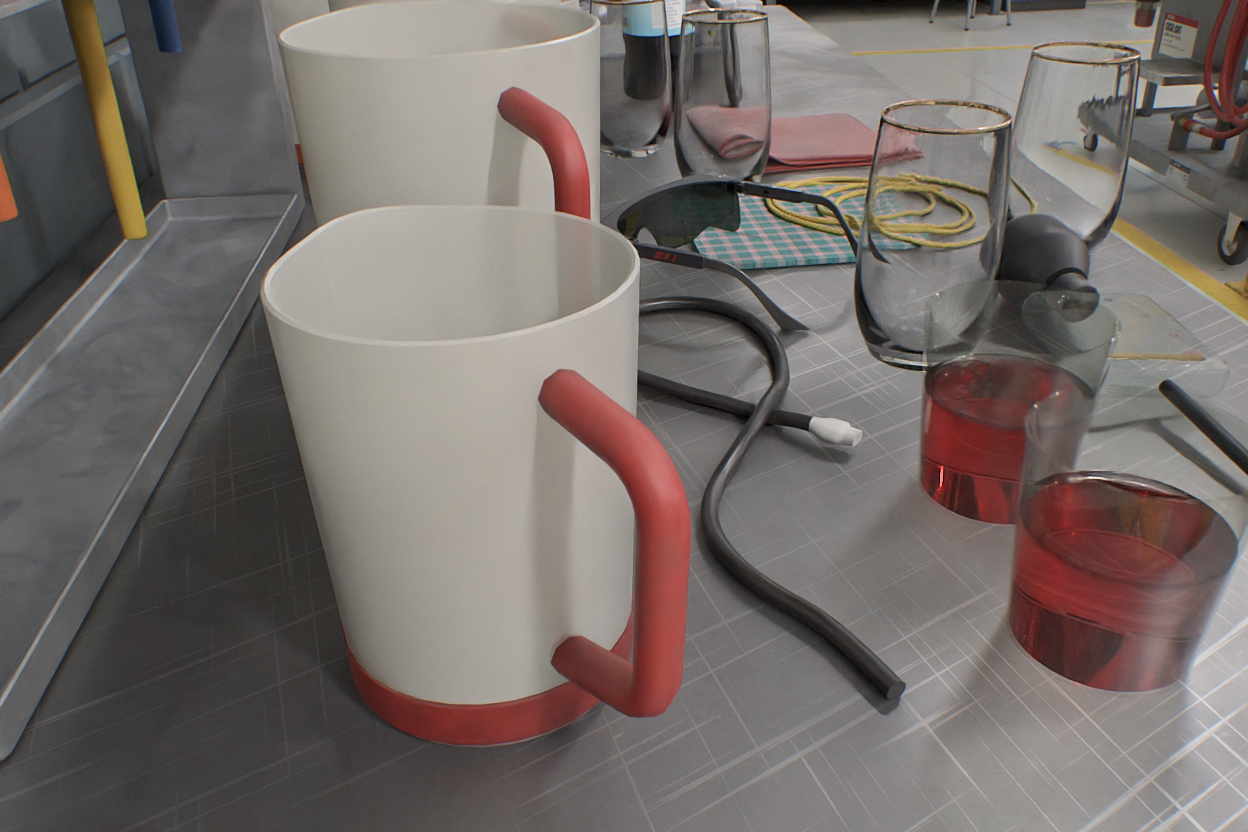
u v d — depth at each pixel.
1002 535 0.448
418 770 0.344
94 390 0.577
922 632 0.396
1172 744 0.346
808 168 0.914
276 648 0.397
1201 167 3.245
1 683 0.379
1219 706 0.360
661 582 0.271
